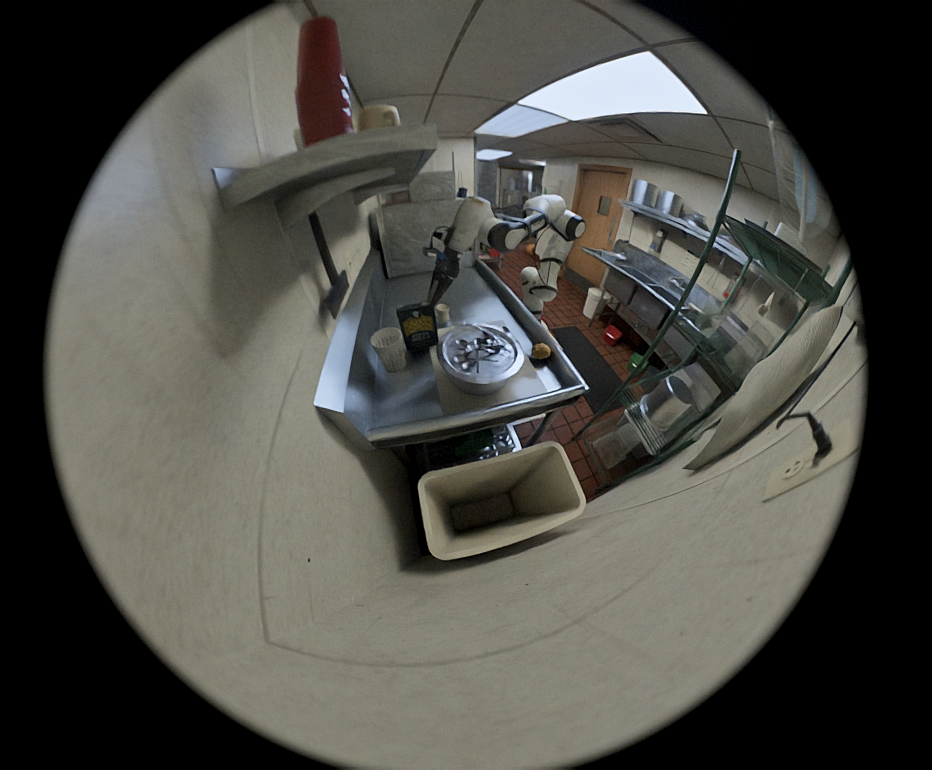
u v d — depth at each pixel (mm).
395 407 654
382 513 569
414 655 84
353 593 242
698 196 701
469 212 493
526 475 896
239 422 167
